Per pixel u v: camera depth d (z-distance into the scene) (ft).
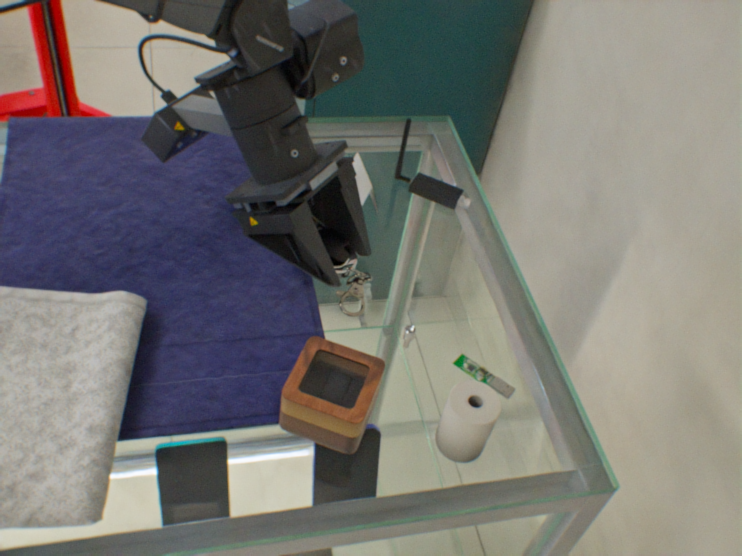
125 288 2.224
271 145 2.140
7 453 1.786
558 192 4.629
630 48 3.818
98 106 7.815
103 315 2.073
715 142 3.270
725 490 3.358
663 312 3.703
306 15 2.135
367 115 5.107
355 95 4.969
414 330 2.193
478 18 4.744
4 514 1.705
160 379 2.033
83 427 1.841
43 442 1.815
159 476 2.703
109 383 1.927
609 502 4.302
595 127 4.180
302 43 2.087
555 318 4.775
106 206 2.438
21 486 1.747
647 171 3.751
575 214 4.451
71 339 2.020
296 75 2.124
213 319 2.193
